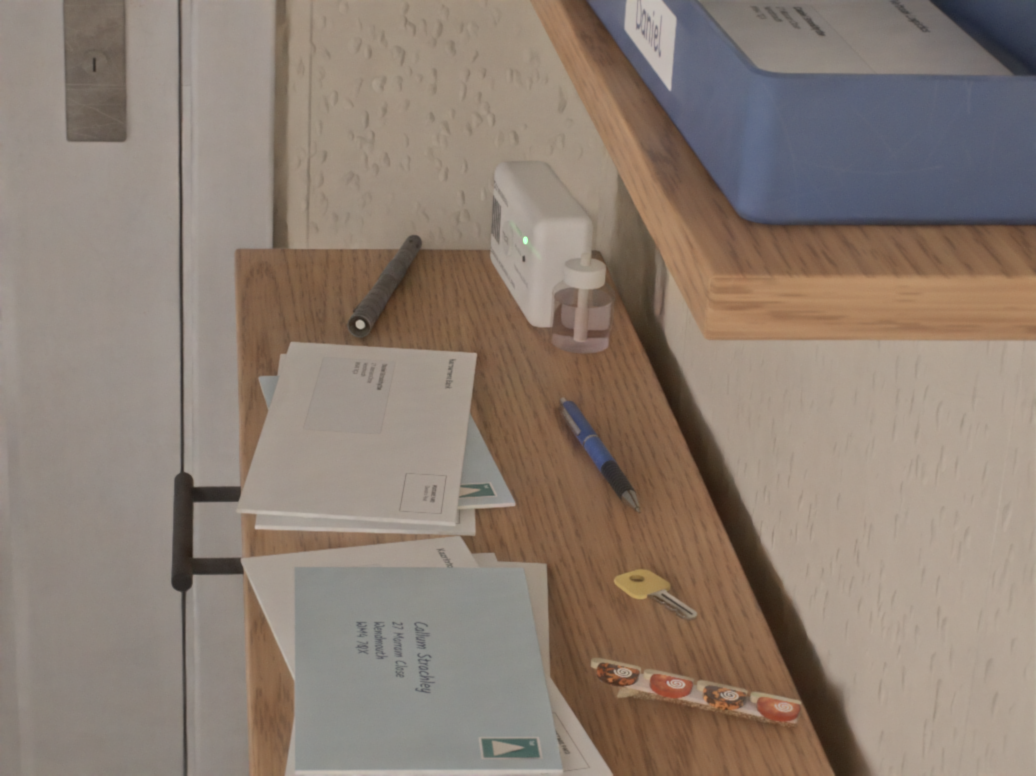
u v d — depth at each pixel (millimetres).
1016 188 604
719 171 618
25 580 1735
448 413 1266
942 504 887
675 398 1394
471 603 1065
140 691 1785
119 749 1804
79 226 1627
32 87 1582
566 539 1148
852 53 742
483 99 1624
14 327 1653
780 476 1139
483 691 994
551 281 1388
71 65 1573
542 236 1376
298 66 1598
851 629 1013
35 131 1595
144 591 1750
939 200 602
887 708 959
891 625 954
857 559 1004
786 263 576
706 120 632
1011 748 810
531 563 1114
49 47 1572
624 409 1299
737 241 589
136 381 1680
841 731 1029
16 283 1639
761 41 750
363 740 953
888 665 958
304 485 1174
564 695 1011
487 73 1616
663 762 965
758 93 585
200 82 1578
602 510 1180
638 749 974
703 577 1119
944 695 885
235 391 1674
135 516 1724
